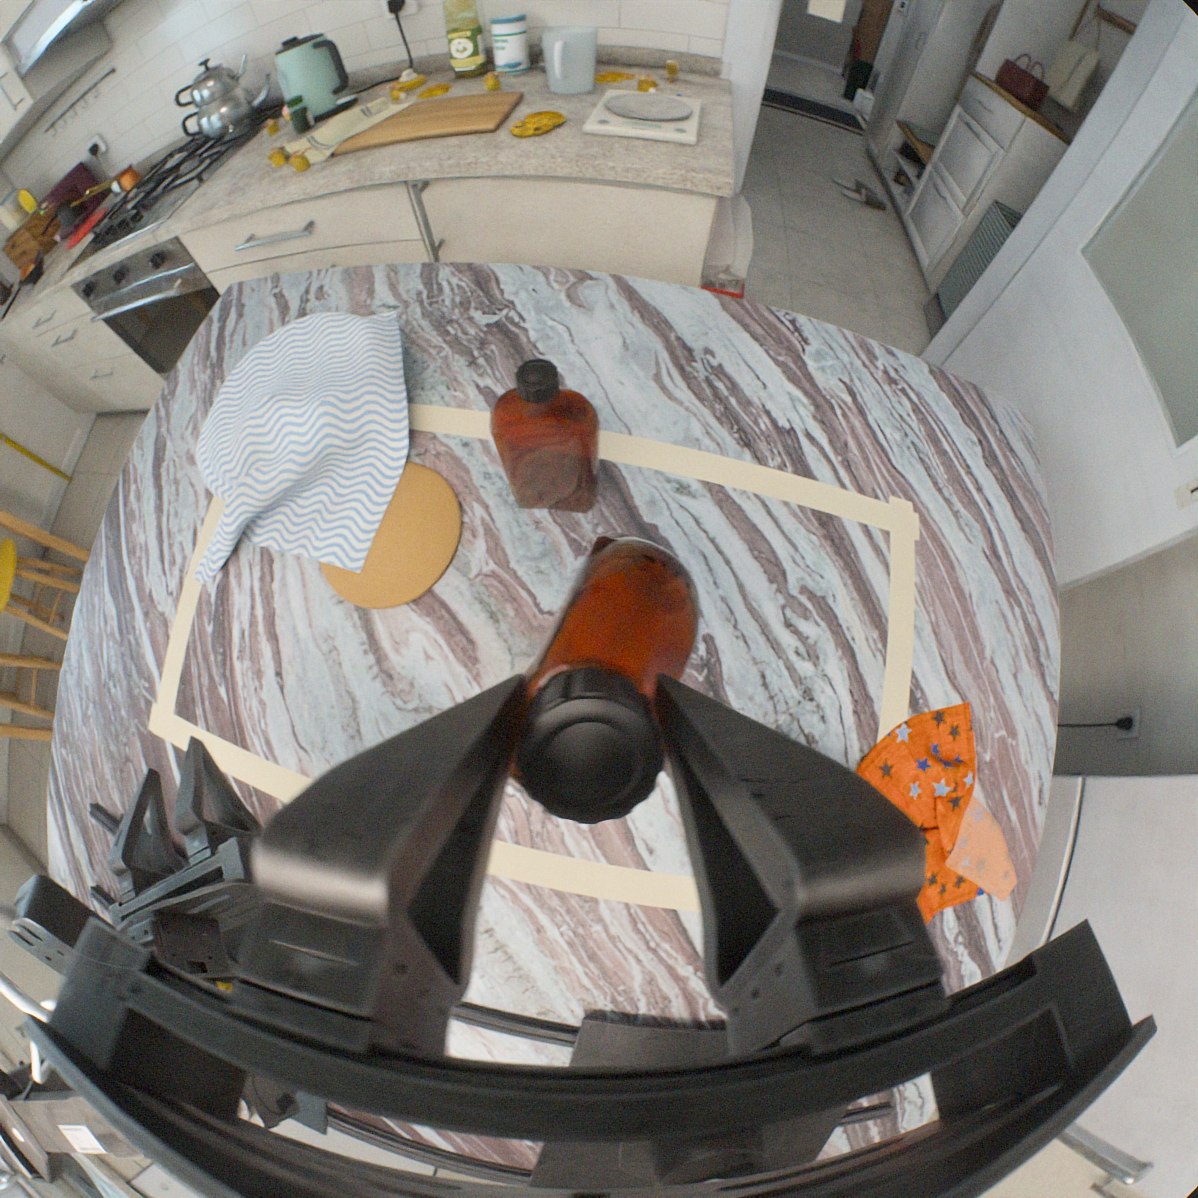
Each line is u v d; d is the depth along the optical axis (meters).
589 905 0.441
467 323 0.611
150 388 1.207
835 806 0.058
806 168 1.843
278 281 0.665
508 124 0.530
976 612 0.507
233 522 0.478
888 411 0.575
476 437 0.564
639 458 0.554
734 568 0.522
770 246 1.621
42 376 1.034
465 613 0.513
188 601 0.520
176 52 0.342
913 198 1.492
